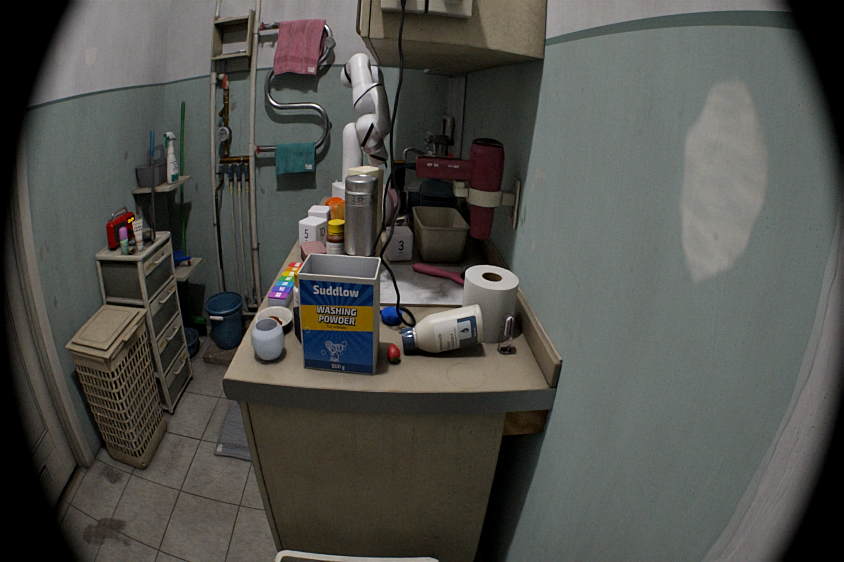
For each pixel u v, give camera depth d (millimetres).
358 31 917
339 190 1479
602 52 502
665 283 384
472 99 1464
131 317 1312
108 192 1453
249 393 622
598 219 546
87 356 1071
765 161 224
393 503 749
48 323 983
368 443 689
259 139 2093
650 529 353
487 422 696
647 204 420
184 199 2144
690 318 337
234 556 1119
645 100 408
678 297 359
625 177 468
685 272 348
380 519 764
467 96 1564
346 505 742
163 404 1653
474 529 801
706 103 296
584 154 586
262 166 2146
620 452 448
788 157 194
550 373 670
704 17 273
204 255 2276
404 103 2117
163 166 1768
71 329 1167
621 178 479
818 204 164
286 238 2300
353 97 1325
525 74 856
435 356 737
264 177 2169
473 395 657
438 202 1294
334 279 615
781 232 210
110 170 1449
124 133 1533
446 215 1272
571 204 639
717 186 293
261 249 2306
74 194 1160
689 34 304
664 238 387
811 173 169
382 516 761
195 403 1771
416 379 674
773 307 219
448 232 1094
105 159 1389
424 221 1264
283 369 656
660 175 390
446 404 658
